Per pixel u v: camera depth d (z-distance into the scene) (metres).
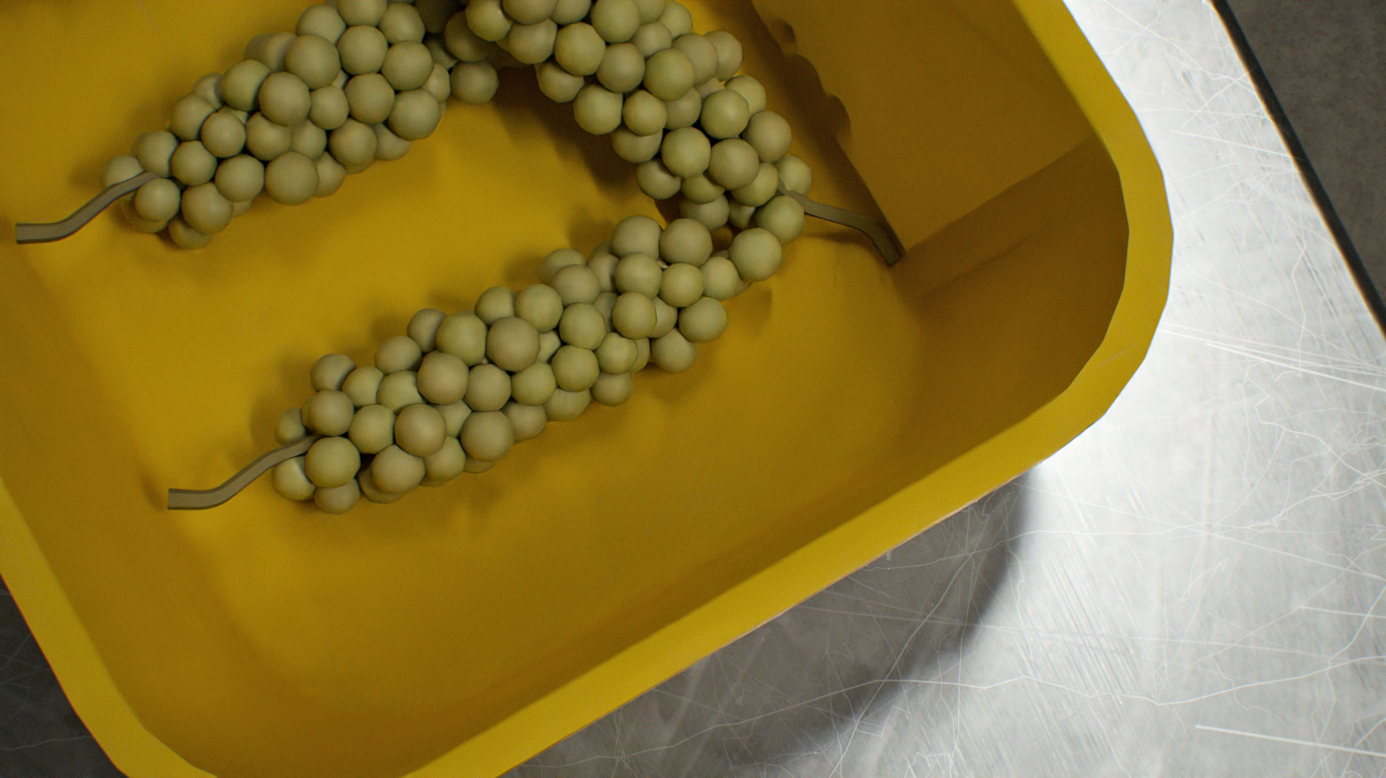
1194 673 0.789
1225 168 0.820
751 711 0.785
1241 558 0.796
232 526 0.788
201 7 0.820
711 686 0.786
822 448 0.796
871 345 0.803
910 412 0.794
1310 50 1.317
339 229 0.807
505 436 0.766
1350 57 1.317
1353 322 0.811
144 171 0.785
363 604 0.785
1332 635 0.792
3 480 0.663
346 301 0.802
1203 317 0.811
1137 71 0.826
